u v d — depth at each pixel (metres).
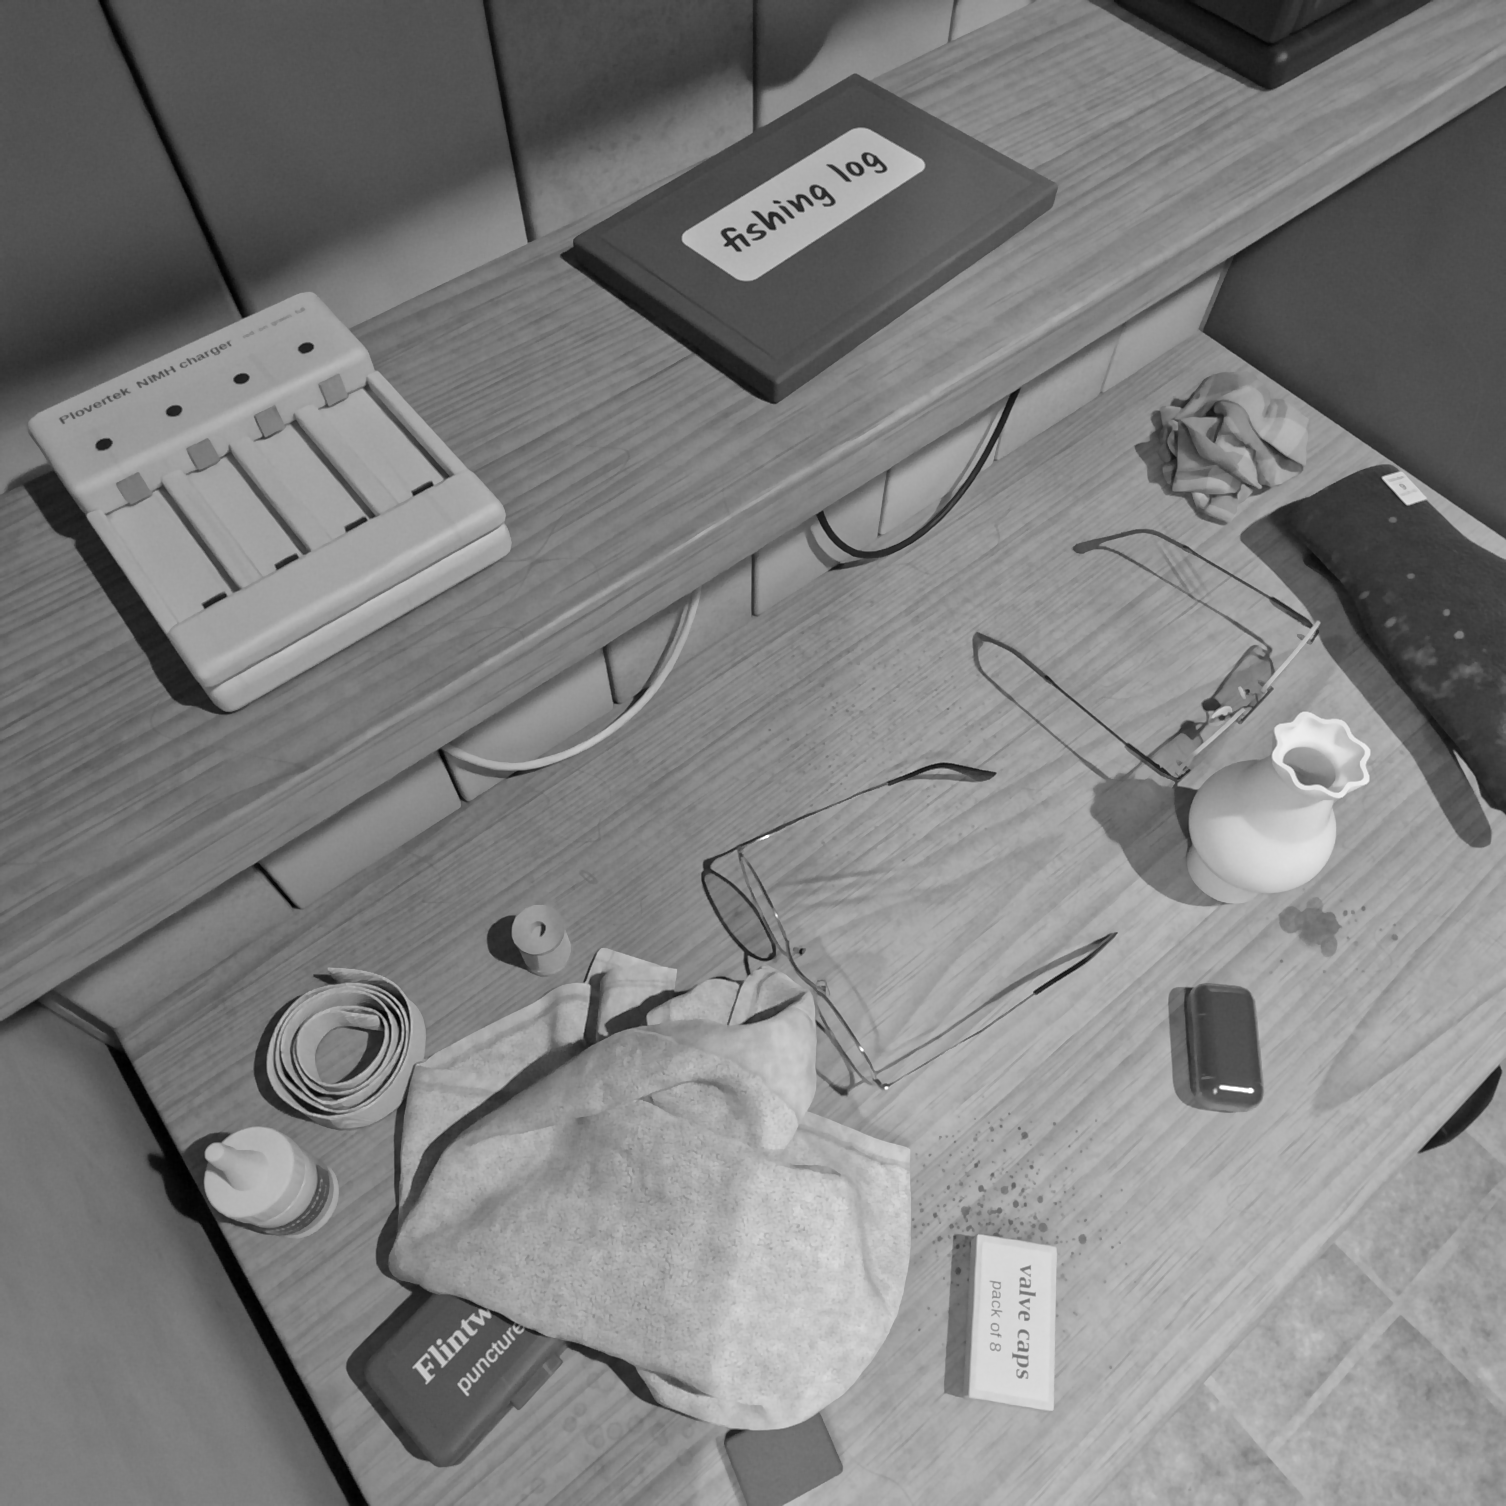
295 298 0.325
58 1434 0.322
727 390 0.341
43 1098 0.471
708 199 0.371
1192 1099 0.544
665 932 0.586
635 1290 0.453
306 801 0.282
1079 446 0.755
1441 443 0.724
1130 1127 0.538
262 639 0.272
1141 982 0.573
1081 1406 0.481
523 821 0.617
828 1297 0.454
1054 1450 0.473
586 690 0.619
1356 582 0.652
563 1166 0.487
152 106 0.300
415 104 0.338
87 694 0.287
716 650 0.673
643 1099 0.485
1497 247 0.635
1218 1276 0.506
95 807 0.271
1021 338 0.353
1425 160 0.640
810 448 0.329
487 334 0.353
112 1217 0.458
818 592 0.694
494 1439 0.475
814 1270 0.450
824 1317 0.458
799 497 0.331
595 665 0.607
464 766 0.594
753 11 0.396
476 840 0.611
